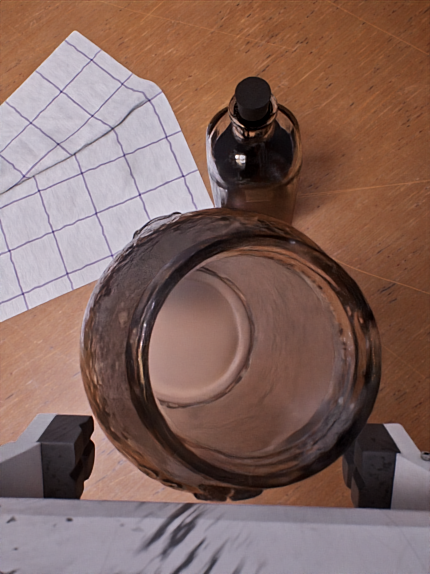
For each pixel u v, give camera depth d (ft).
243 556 0.237
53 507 0.269
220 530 0.253
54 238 1.570
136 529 0.252
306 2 1.702
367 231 1.504
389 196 1.524
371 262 1.482
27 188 1.617
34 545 0.241
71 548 0.239
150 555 0.236
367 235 1.501
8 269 1.558
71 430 0.404
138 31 1.726
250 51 1.675
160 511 0.268
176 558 0.235
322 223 1.521
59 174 1.620
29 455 0.376
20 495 0.373
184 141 1.613
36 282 1.541
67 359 1.484
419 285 1.456
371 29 1.660
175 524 0.256
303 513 0.270
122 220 1.567
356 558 0.237
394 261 1.477
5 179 1.584
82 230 1.569
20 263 1.560
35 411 1.456
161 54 1.699
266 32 1.687
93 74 1.696
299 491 1.354
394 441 0.400
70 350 1.489
